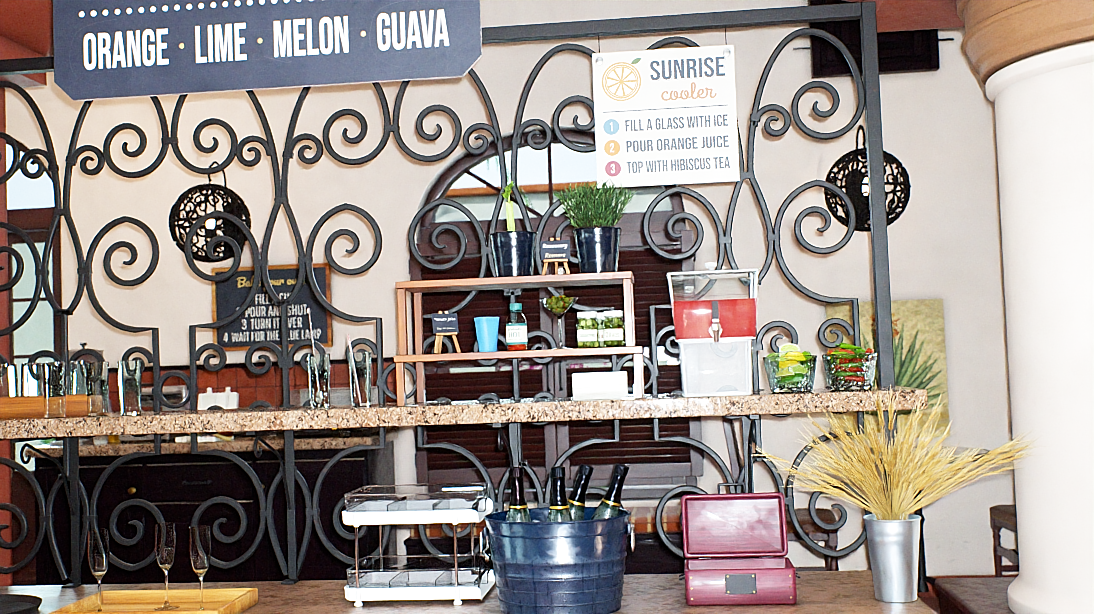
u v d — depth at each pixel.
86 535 3.517
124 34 2.678
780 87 5.902
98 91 2.678
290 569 3.408
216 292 6.144
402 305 3.154
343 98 6.135
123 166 6.244
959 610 3.433
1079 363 2.967
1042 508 3.081
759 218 5.884
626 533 2.860
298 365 6.085
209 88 2.651
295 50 2.634
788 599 2.842
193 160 6.205
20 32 3.731
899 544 2.812
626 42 5.993
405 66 2.606
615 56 3.407
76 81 2.685
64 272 6.252
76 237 3.561
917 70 5.789
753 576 2.849
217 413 3.109
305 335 6.084
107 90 2.676
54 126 6.294
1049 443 3.050
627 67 3.402
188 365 6.136
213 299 6.136
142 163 6.233
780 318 5.851
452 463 5.956
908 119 5.829
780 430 5.827
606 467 5.869
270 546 5.512
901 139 5.829
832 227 5.845
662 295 5.882
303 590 3.260
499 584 2.856
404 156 6.087
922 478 2.751
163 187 6.215
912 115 5.828
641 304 5.893
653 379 3.361
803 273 5.849
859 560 5.760
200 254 6.178
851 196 5.714
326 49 2.626
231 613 2.921
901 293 5.796
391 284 6.064
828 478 2.840
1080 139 2.966
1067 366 2.995
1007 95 3.197
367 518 3.030
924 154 5.814
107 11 2.684
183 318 6.172
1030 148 3.098
